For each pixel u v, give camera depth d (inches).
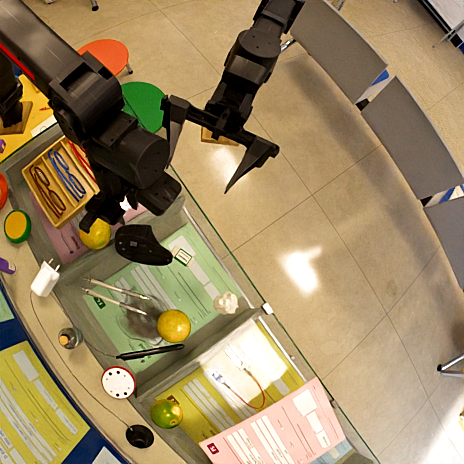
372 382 64.15
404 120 47.35
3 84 17.41
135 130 13.89
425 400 66.75
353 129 76.68
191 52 70.55
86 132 13.51
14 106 22.22
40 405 17.12
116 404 22.56
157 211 16.67
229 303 24.98
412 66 93.01
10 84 18.39
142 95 53.28
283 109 72.63
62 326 22.88
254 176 67.17
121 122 13.61
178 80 68.00
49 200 23.38
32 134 38.78
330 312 65.05
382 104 49.92
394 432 62.88
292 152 70.59
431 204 57.76
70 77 11.83
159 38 69.58
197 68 69.83
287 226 66.60
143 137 13.64
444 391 68.83
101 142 13.31
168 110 16.29
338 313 65.43
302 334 62.72
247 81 14.32
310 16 48.87
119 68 53.53
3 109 19.95
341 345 64.17
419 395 66.56
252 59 15.46
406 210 75.72
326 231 68.53
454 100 96.59
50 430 16.14
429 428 65.47
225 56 72.45
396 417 63.82
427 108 88.81
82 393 22.05
